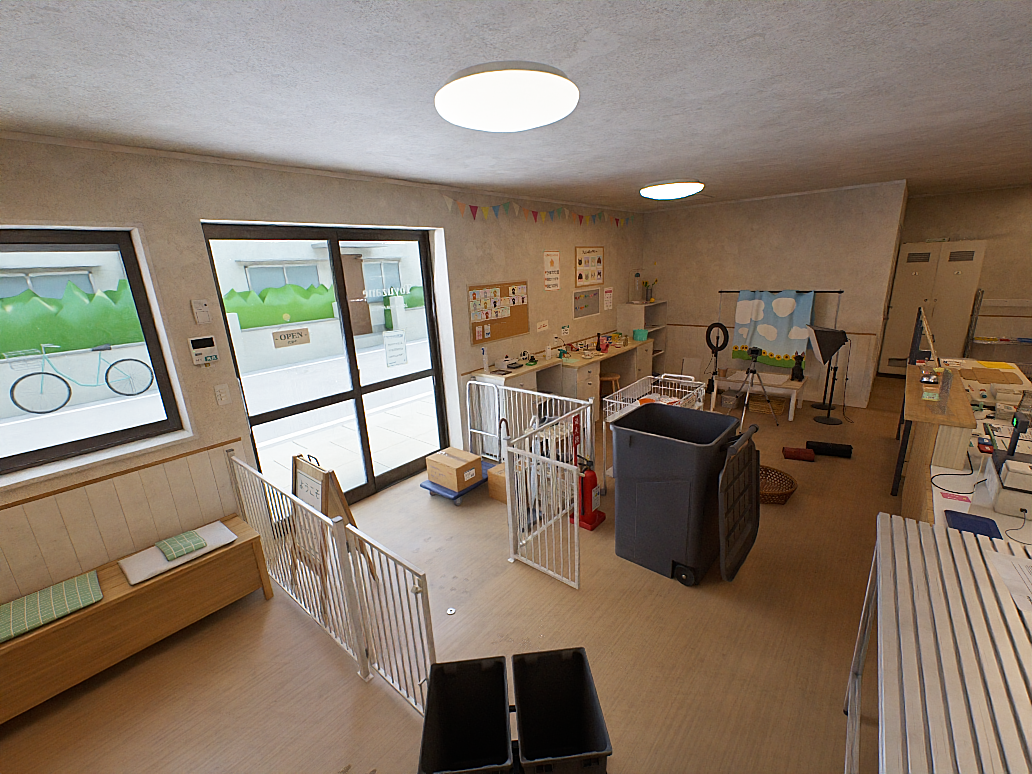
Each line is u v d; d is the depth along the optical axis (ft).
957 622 3.571
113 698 6.527
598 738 4.397
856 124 7.811
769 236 17.454
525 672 5.050
